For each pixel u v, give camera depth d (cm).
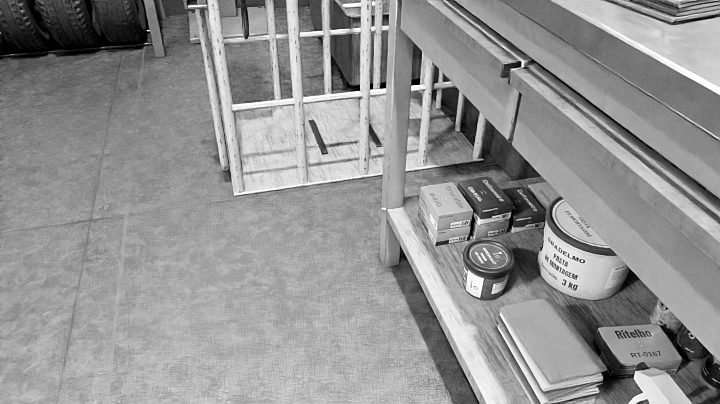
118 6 257.2
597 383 95.4
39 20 279.8
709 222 44.6
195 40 288.8
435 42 96.9
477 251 117.5
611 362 102.0
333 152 202.8
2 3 245.6
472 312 115.3
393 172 136.9
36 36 262.1
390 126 129.1
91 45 283.0
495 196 132.8
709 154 45.4
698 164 46.6
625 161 51.9
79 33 263.7
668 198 47.2
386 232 147.8
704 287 47.8
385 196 142.4
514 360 101.4
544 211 135.7
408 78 123.0
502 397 99.1
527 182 153.8
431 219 131.5
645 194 49.6
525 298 118.6
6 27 253.0
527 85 65.8
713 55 47.4
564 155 64.8
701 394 100.0
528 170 179.1
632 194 54.7
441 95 225.8
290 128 216.9
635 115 52.9
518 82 67.7
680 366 104.8
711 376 99.9
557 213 118.8
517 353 100.1
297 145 178.1
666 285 52.1
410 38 108.7
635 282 122.7
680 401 69.0
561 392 93.3
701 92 43.5
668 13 54.2
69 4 251.5
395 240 150.3
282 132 214.3
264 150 203.5
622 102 54.3
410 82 123.7
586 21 55.4
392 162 135.0
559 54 63.0
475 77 84.0
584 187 62.0
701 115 43.8
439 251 130.4
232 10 313.9
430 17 97.4
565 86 64.6
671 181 49.3
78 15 255.5
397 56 119.2
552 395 92.8
